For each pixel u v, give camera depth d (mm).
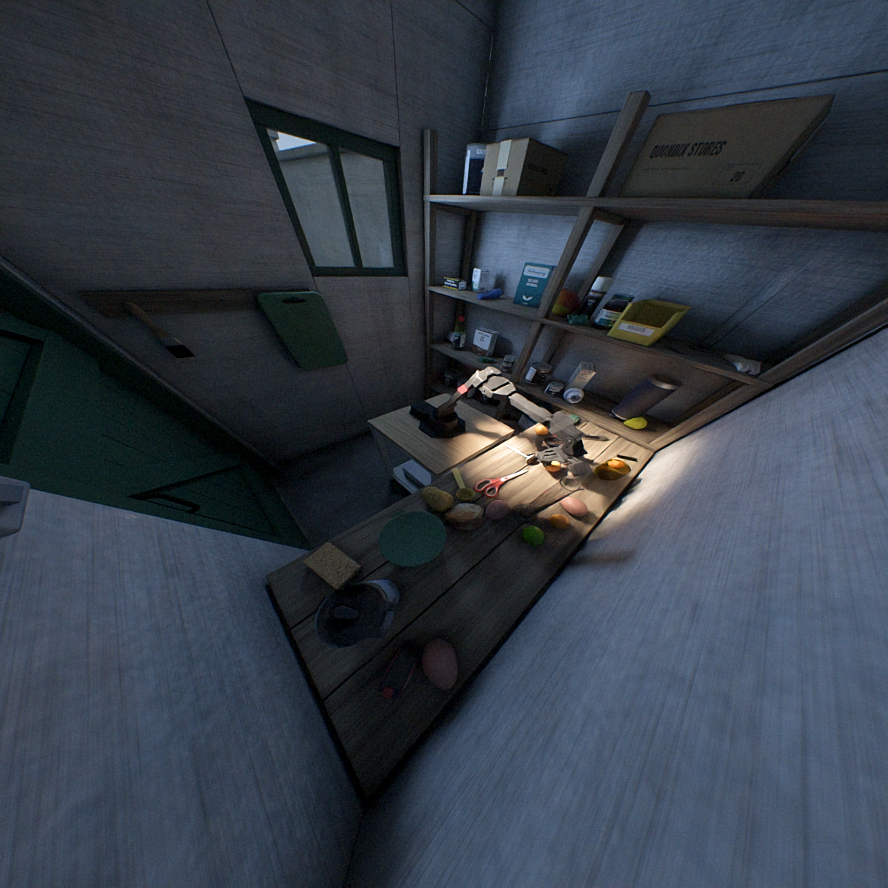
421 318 1407
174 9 480
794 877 95
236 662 309
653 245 792
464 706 357
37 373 467
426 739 352
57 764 154
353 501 1427
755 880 100
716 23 529
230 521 713
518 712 272
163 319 787
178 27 494
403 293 1223
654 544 378
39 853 130
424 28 673
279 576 486
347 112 701
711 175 514
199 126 584
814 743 119
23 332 522
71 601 217
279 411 1300
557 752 203
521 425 1529
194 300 785
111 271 661
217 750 227
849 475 238
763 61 519
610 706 205
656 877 117
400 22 643
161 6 472
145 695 213
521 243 1060
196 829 182
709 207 518
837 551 186
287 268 879
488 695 339
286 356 1108
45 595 206
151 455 624
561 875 140
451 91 795
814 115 415
